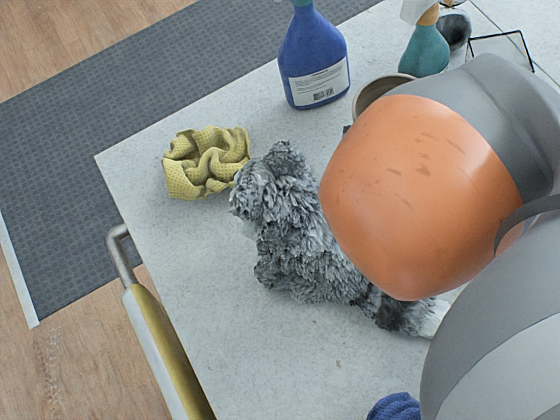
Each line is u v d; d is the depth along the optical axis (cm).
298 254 78.3
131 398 175.6
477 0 107.3
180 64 229.1
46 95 233.0
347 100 102.2
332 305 86.8
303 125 101.4
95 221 204.0
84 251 199.5
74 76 235.1
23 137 225.4
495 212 37.1
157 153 103.6
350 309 86.1
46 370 183.5
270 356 84.9
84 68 236.1
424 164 36.3
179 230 96.2
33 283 197.2
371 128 38.9
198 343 87.4
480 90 38.7
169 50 233.2
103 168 104.0
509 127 37.6
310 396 81.7
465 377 26.4
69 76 235.5
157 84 226.5
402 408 77.3
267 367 84.3
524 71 38.4
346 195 37.3
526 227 39.9
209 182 94.9
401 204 36.0
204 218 96.5
